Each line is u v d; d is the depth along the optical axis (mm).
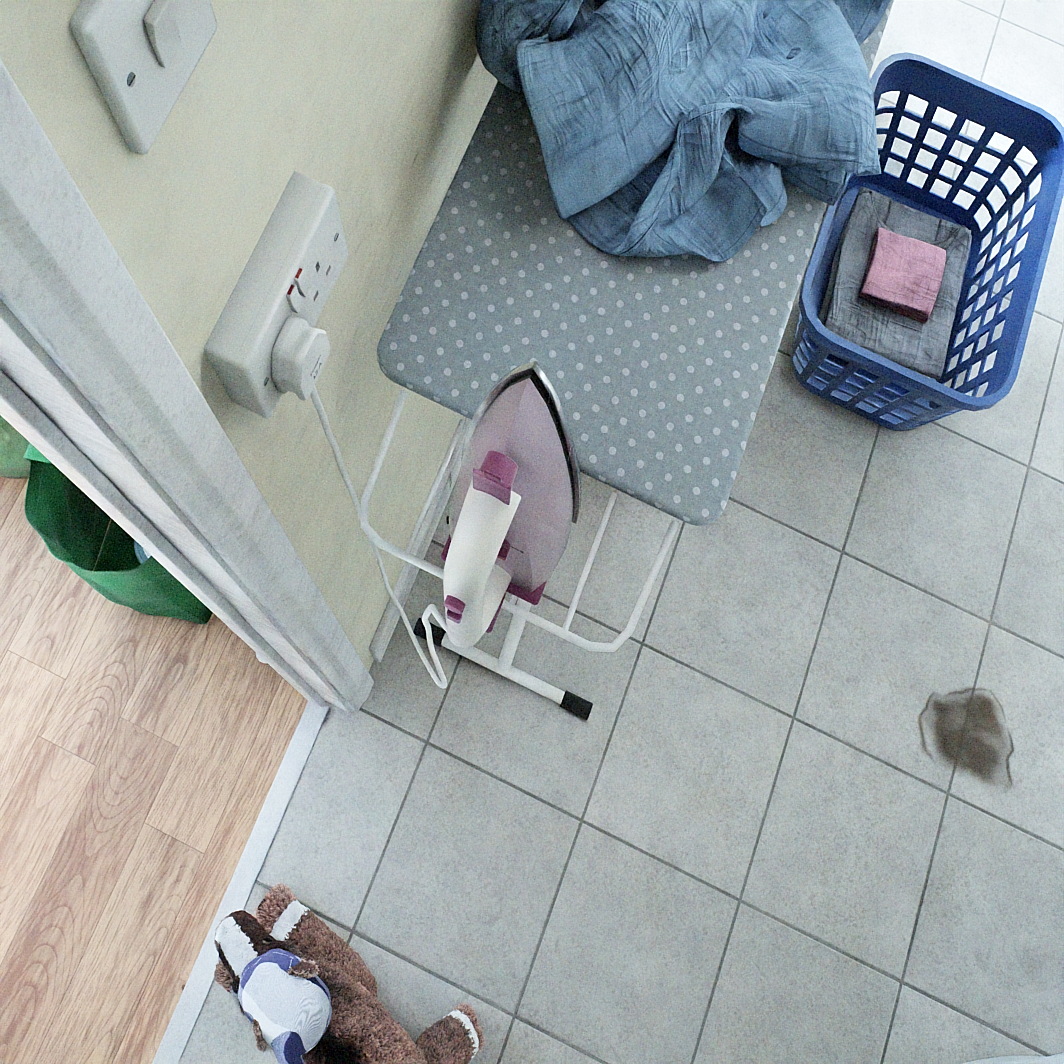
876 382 1769
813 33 1037
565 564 1833
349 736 1731
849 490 1903
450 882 1679
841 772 1764
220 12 565
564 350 977
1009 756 1788
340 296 927
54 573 1775
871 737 1783
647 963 1664
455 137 1107
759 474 1901
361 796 1707
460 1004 1602
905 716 1797
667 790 1739
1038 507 1917
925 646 1833
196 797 1691
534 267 999
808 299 1698
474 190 1017
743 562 1854
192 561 928
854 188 2075
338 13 712
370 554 1439
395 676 1763
